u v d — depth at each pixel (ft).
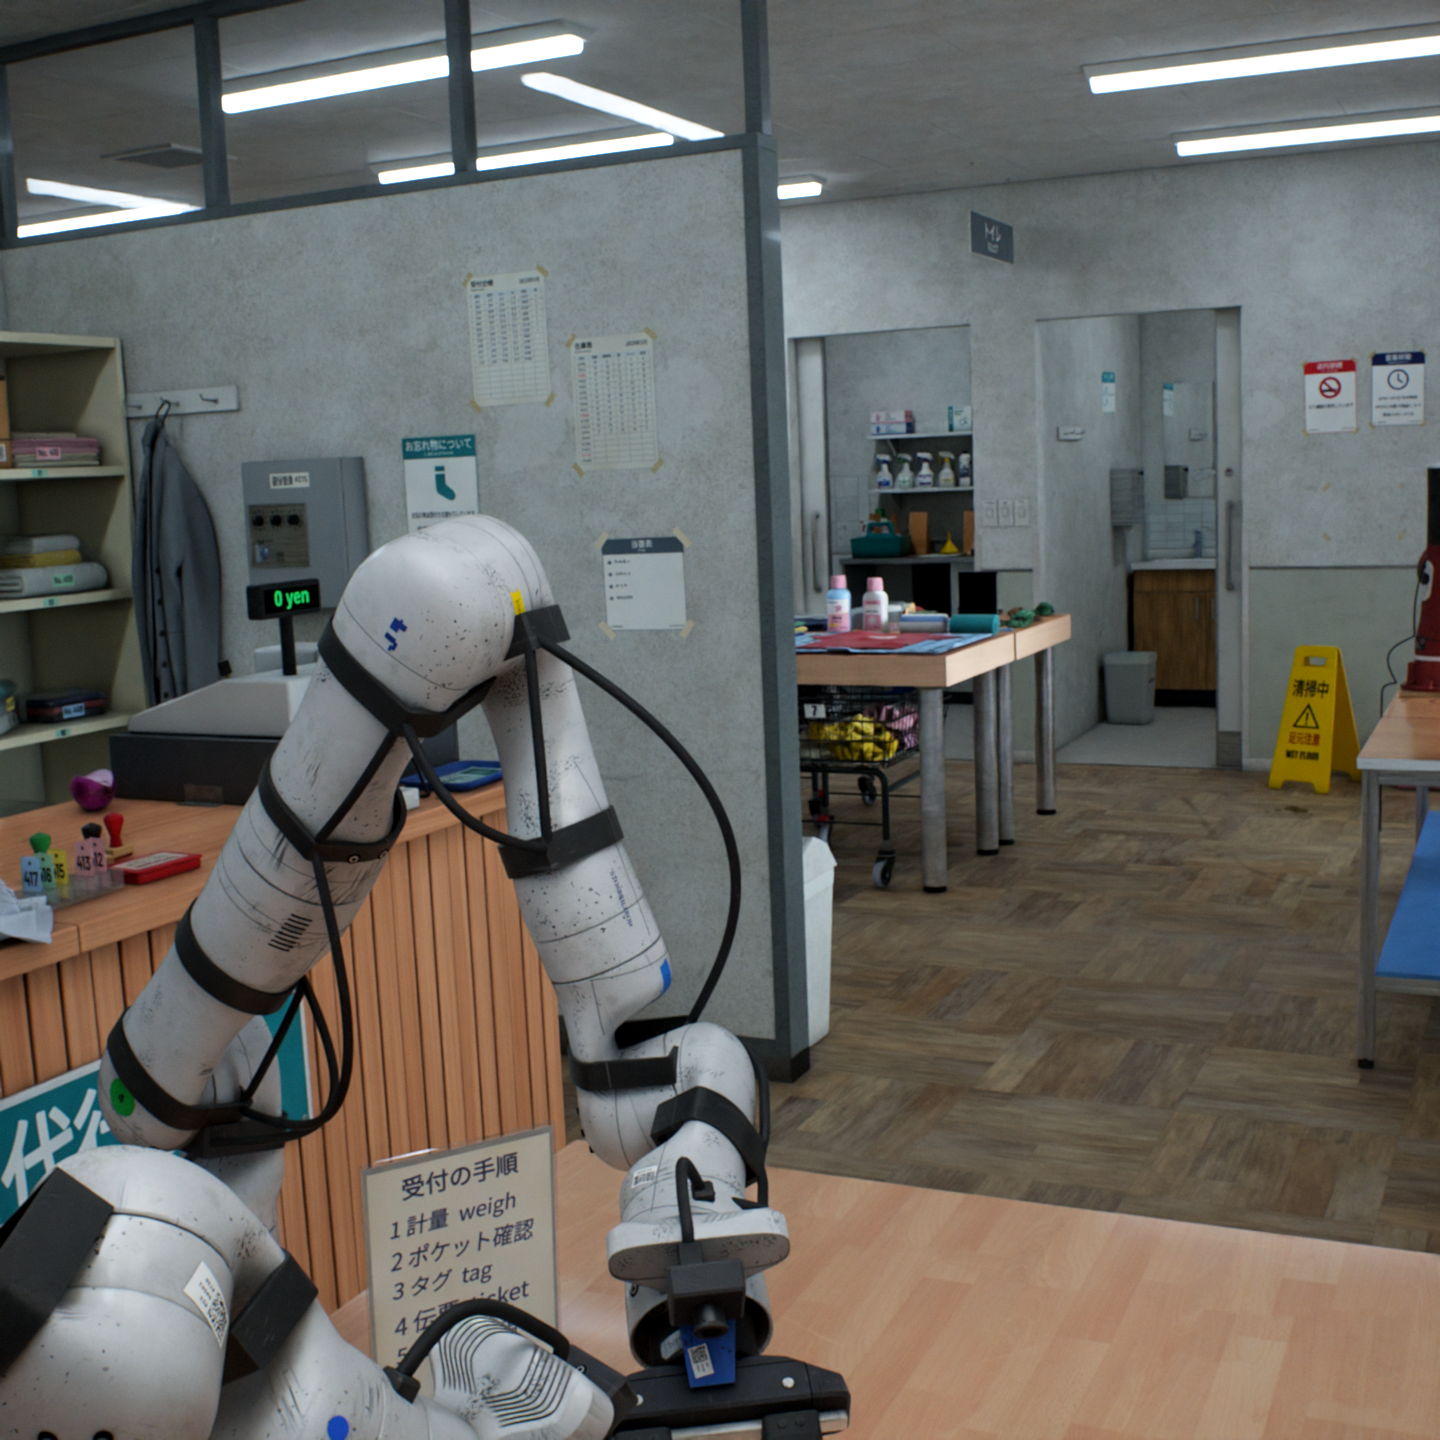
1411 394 23.475
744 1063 3.371
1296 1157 11.346
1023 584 26.210
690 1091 3.246
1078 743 28.261
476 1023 9.368
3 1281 1.578
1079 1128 12.031
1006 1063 13.407
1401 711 14.698
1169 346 32.252
